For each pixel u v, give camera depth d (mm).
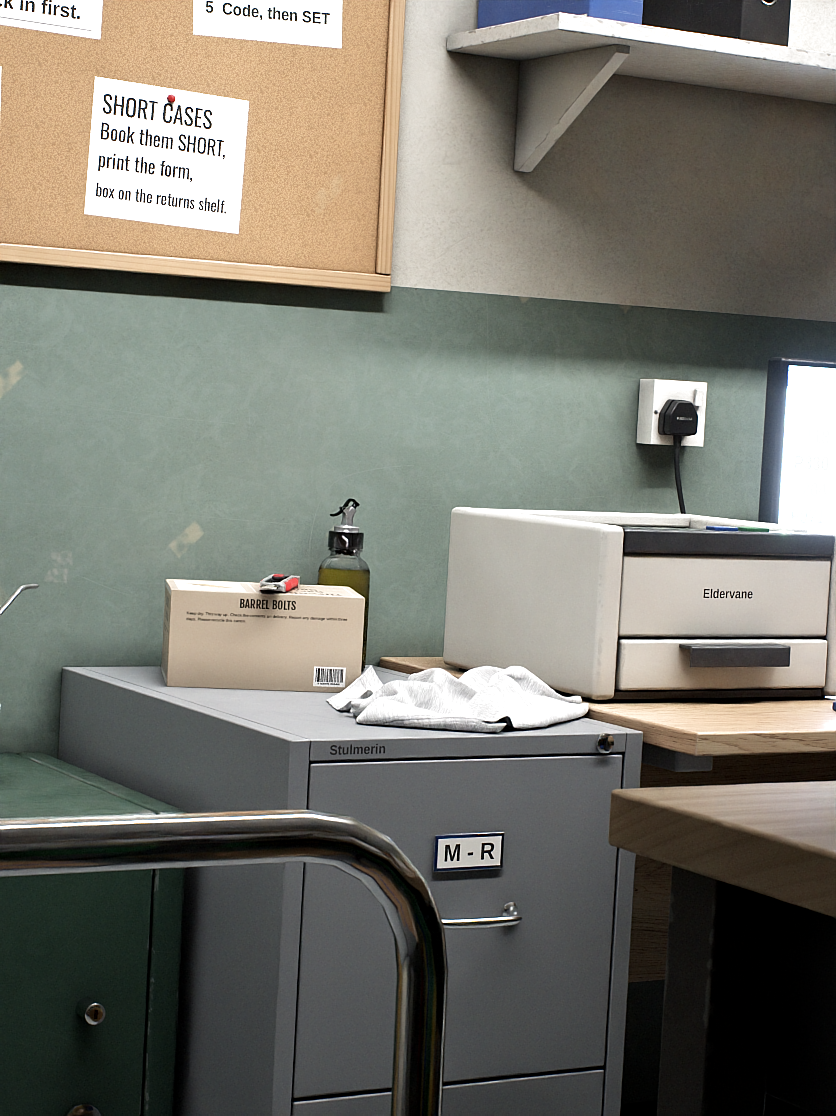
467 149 3141
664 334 3315
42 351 2878
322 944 2437
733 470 3391
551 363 3230
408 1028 1191
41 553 2898
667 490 3338
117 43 2879
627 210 3270
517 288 3194
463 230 3147
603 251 3256
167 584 2872
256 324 3013
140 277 2932
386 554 3129
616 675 2767
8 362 2859
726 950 1234
